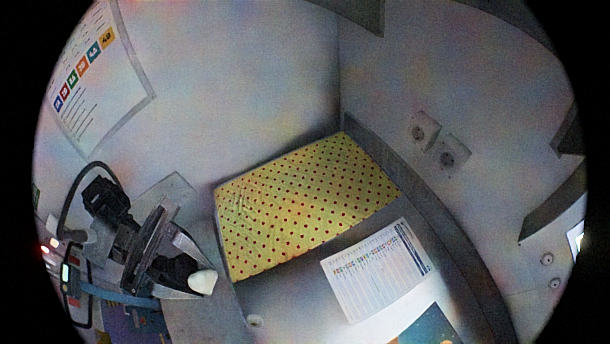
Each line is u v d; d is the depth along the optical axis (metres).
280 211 0.539
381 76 0.421
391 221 0.476
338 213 0.514
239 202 0.574
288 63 0.491
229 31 0.324
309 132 0.775
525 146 0.119
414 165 0.468
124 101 0.261
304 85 0.584
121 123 0.290
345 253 0.437
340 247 0.452
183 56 0.306
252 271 0.429
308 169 0.629
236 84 0.464
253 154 0.714
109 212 0.075
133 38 0.161
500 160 0.187
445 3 0.122
